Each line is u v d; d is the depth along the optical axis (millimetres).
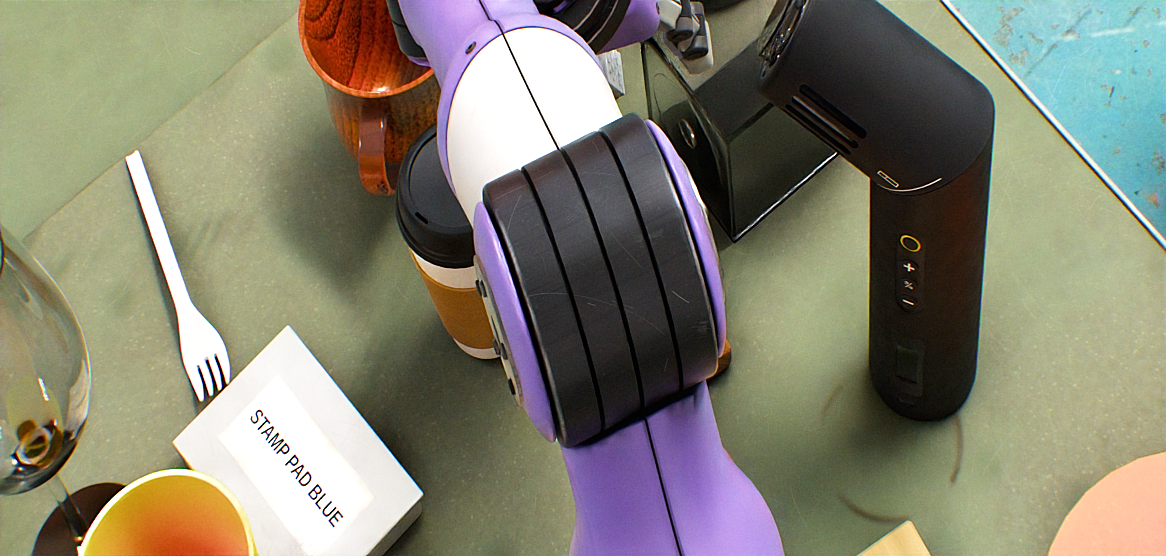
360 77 1175
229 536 990
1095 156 2251
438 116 681
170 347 1141
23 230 1194
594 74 666
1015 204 1125
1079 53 2307
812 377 1094
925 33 1175
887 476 1067
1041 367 1083
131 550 984
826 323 1106
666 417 616
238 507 953
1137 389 1073
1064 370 1081
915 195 938
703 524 633
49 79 1236
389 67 1182
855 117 923
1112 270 1102
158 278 1160
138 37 1242
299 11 1109
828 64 917
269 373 1109
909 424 1077
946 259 972
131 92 1226
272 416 1098
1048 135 1140
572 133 625
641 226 592
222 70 1226
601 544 636
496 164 636
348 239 1158
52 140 1218
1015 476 1060
